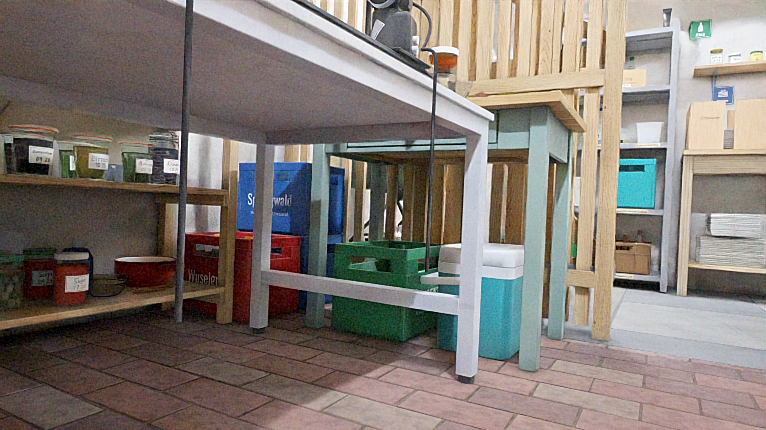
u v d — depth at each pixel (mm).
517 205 2001
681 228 2958
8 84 1044
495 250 1532
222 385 1214
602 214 1819
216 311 1900
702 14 3317
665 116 3419
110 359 1372
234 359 1418
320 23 691
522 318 1433
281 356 1473
